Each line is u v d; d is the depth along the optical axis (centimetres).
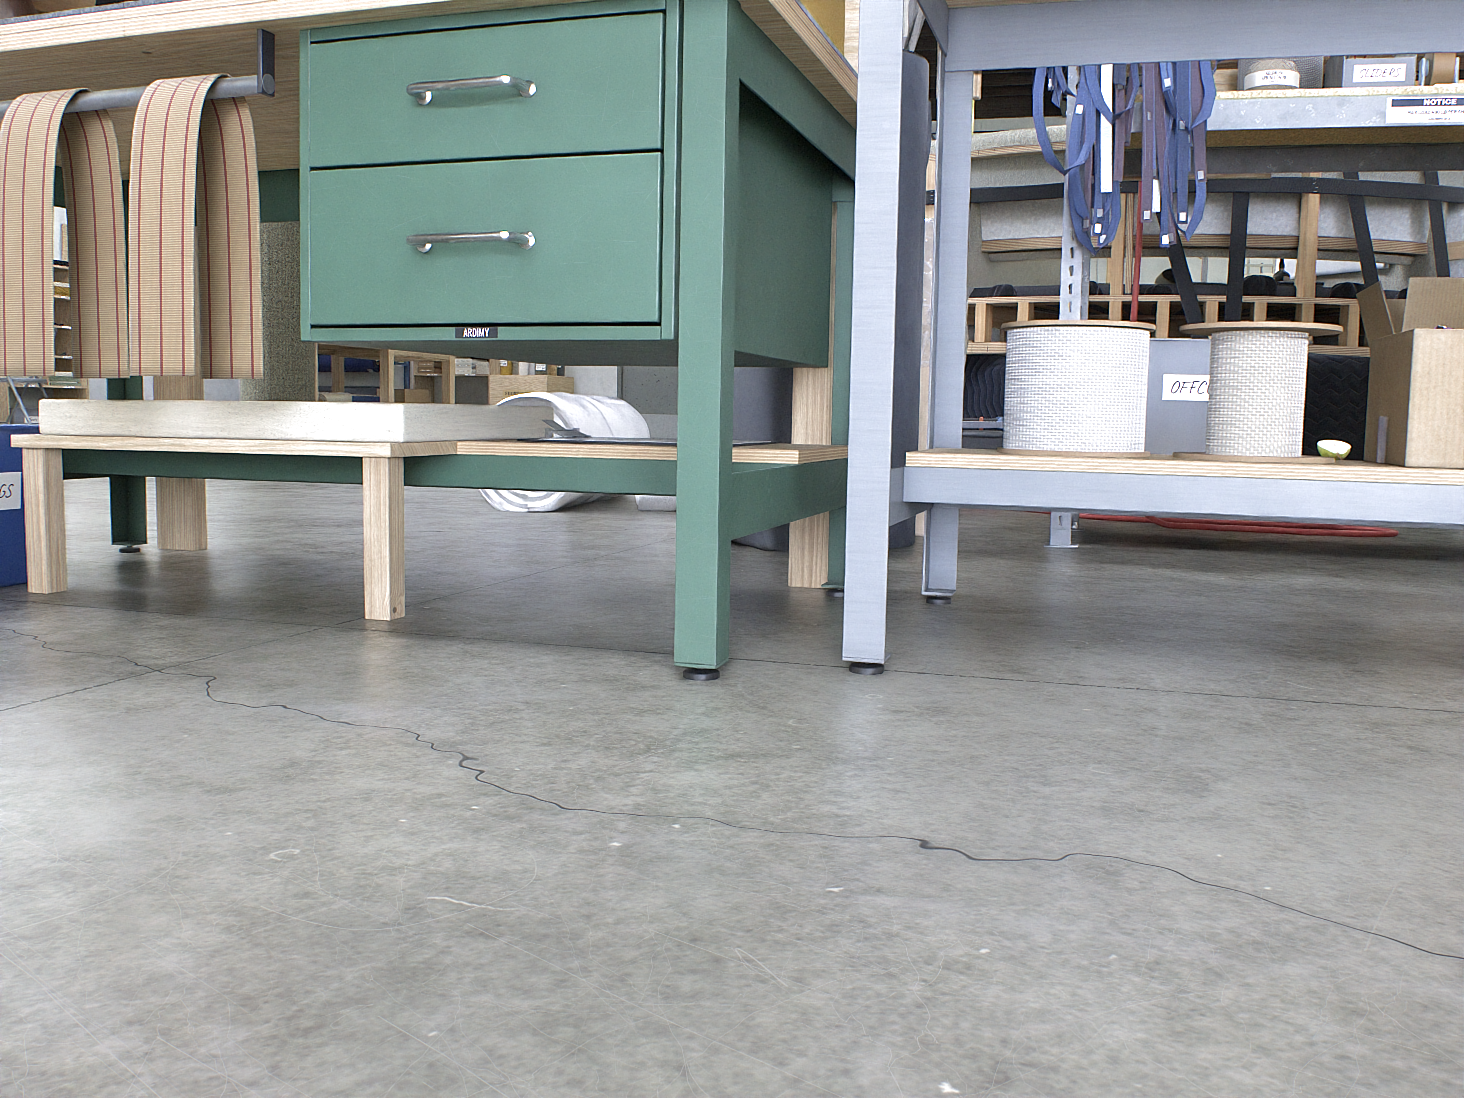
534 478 172.1
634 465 167.7
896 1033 55.8
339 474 181.1
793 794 91.4
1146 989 60.4
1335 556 266.3
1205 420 272.9
